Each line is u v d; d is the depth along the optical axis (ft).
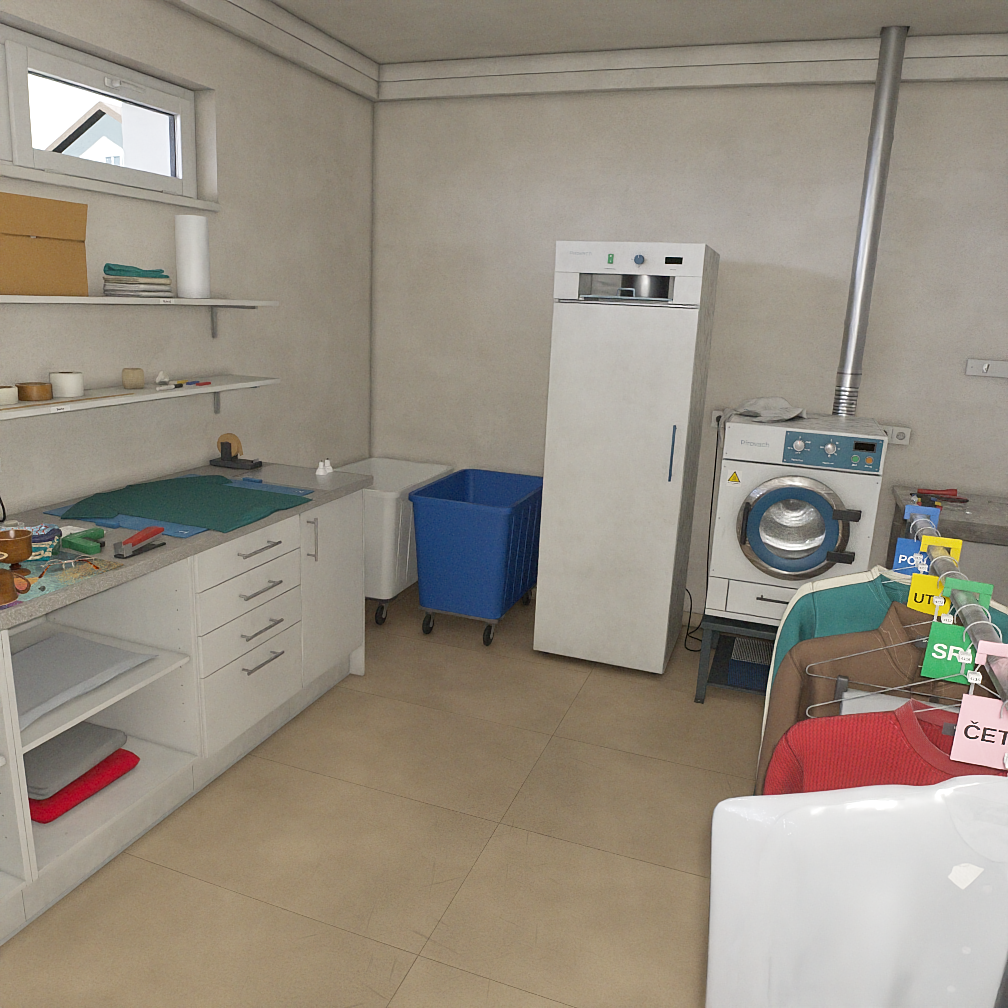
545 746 10.046
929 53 10.968
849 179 11.838
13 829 6.451
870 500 10.112
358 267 14.376
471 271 14.174
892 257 11.857
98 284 9.107
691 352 10.817
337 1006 6.172
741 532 10.461
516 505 12.310
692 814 8.795
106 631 8.588
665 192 12.780
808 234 12.189
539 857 8.000
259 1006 6.131
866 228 11.329
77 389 8.496
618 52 12.375
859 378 11.831
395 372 15.100
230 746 9.250
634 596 11.821
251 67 11.036
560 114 13.086
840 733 3.725
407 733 10.201
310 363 13.340
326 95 12.782
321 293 13.382
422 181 14.139
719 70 11.959
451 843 8.151
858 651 4.640
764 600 10.693
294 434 13.163
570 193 13.299
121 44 8.945
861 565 10.312
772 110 12.000
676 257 10.626
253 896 7.282
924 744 3.585
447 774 9.352
